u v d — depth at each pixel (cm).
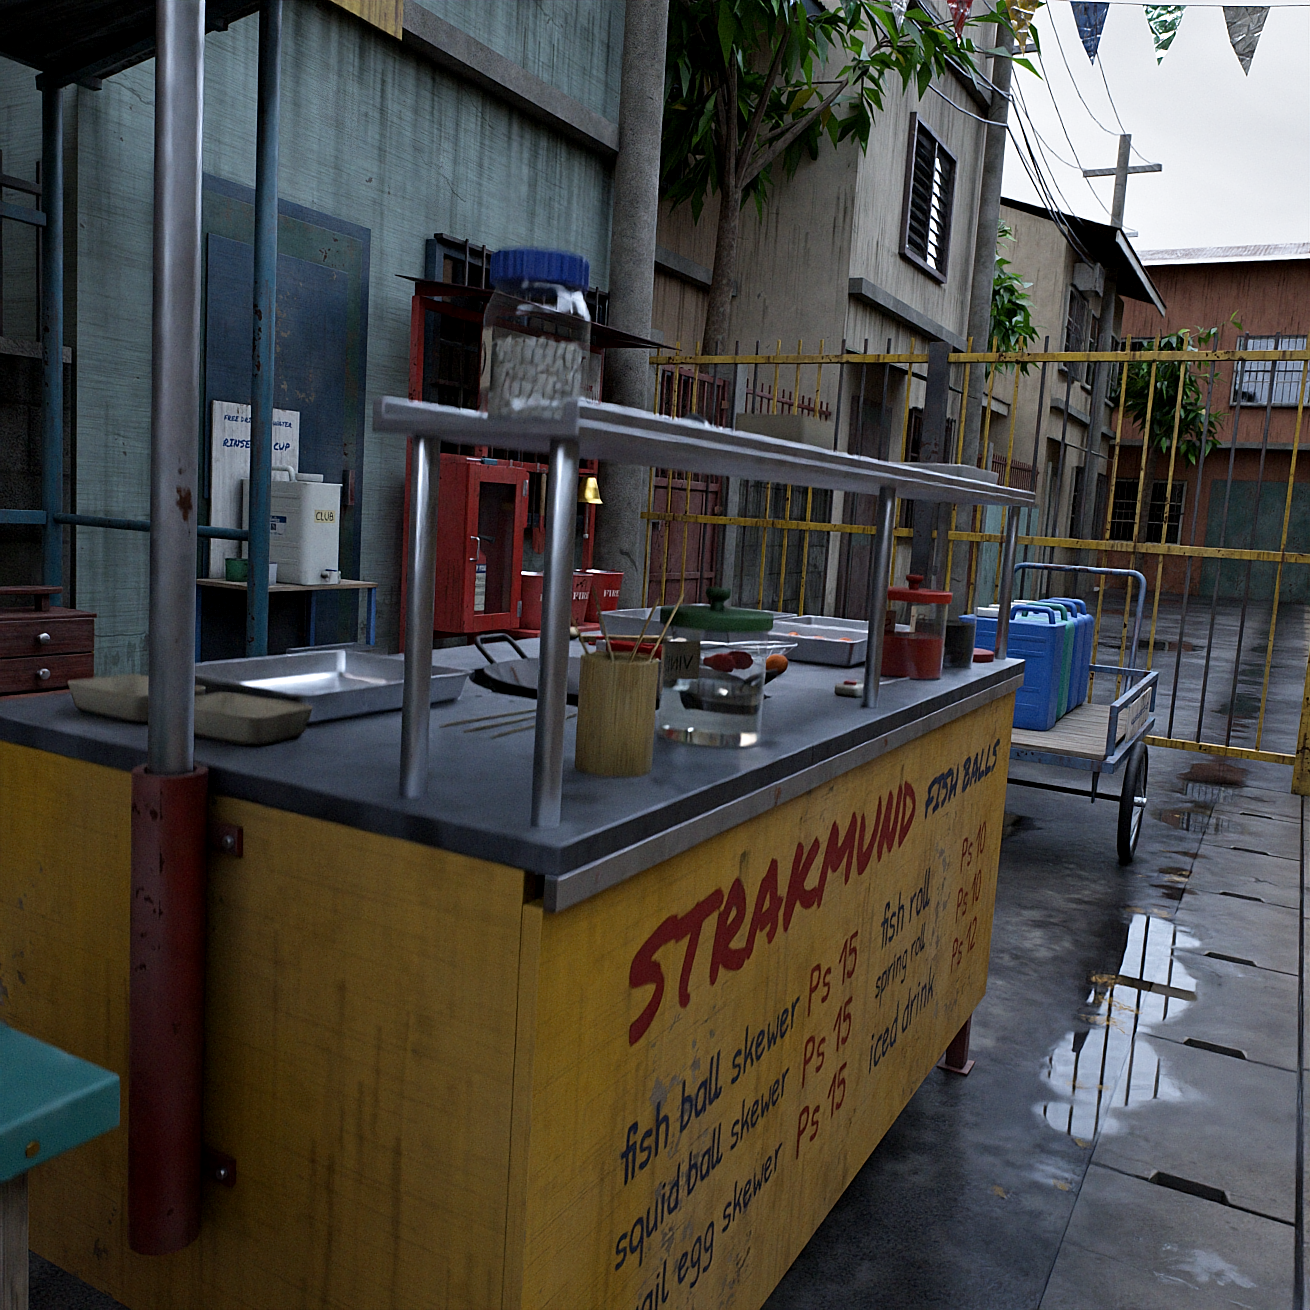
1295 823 453.6
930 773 174.7
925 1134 205.0
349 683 144.5
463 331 513.3
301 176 438.5
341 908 94.1
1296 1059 244.4
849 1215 179.7
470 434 85.7
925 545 578.9
